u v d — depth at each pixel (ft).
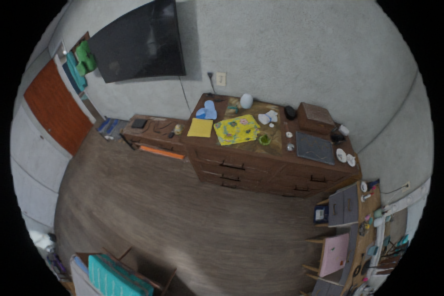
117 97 3.934
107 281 0.911
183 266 3.105
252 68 2.421
